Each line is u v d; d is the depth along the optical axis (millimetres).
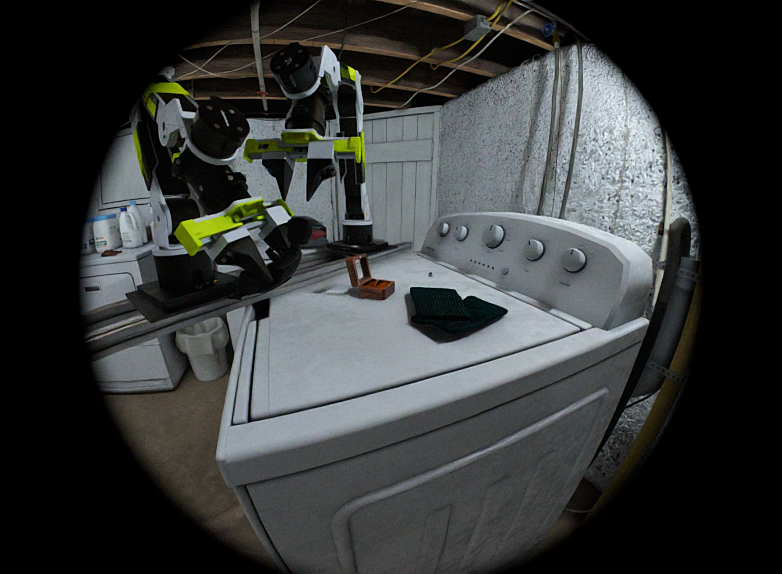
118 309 407
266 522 241
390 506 305
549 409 379
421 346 374
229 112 295
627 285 402
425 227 2231
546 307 507
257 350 358
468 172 1703
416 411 267
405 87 1584
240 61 1263
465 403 291
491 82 1379
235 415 247
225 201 324
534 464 424
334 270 689
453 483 340
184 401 1533
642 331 443
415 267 777
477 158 1597
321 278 648
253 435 225
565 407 400
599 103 865
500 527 473
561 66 976
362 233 811
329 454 240
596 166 926
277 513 242
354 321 445
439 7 792
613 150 851
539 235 574
